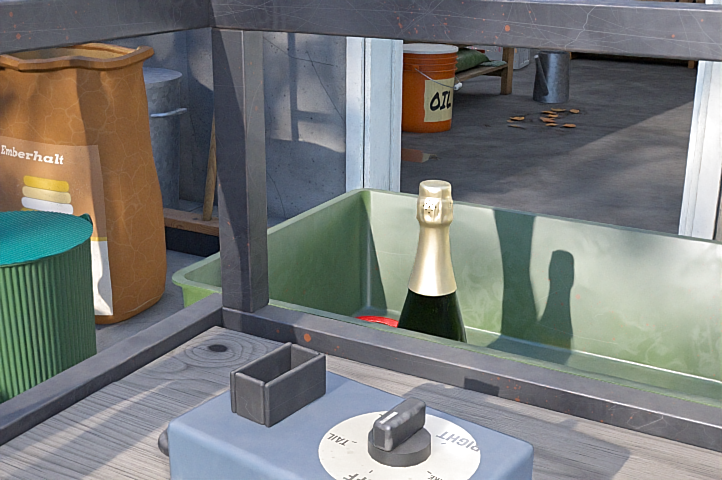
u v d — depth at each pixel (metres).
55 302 1.569
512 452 0.485
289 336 0.833
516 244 1.338
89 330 1.676
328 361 0.786
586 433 0.674
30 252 1.542
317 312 0.970
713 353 1.234
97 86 1.917
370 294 1.480
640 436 0.670
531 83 5.612
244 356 0.794
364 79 2.620
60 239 1.614
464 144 3.937
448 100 4.162
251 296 0.845
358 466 0.470
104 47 2.140
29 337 1.554
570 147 3.900
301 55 2.701
